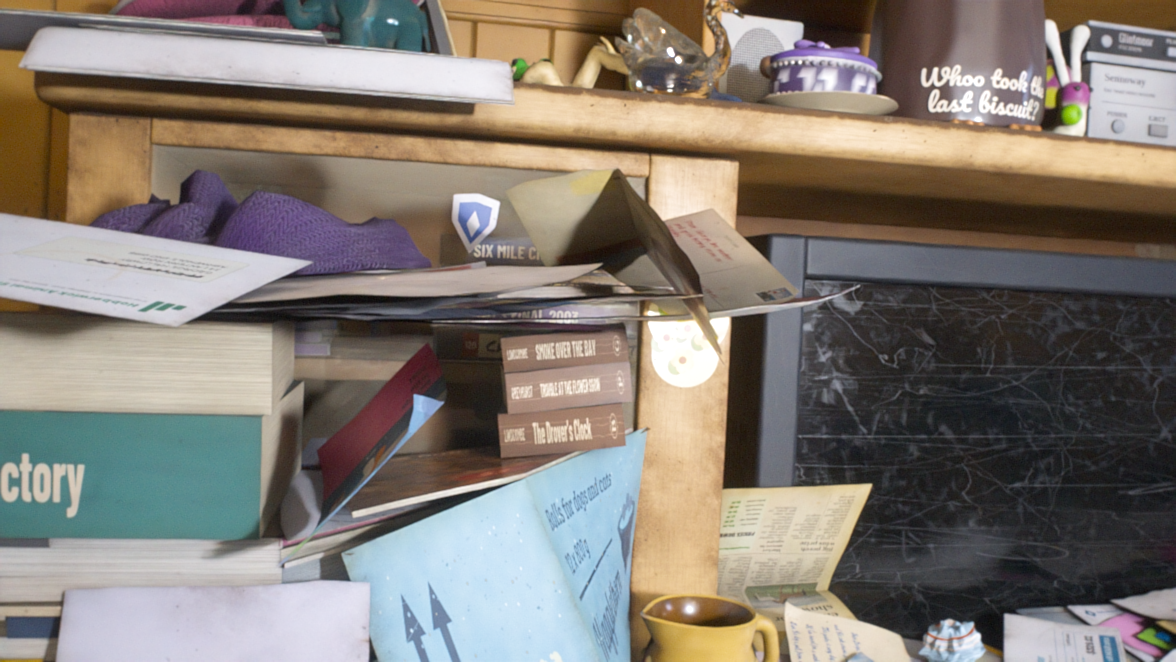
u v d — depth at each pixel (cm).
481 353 76.9
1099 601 97.1
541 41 121.3
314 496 57.7
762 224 126.0
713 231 58.4
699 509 74.7
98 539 47.0
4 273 38.5
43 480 44.5
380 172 95.6
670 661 61.7
